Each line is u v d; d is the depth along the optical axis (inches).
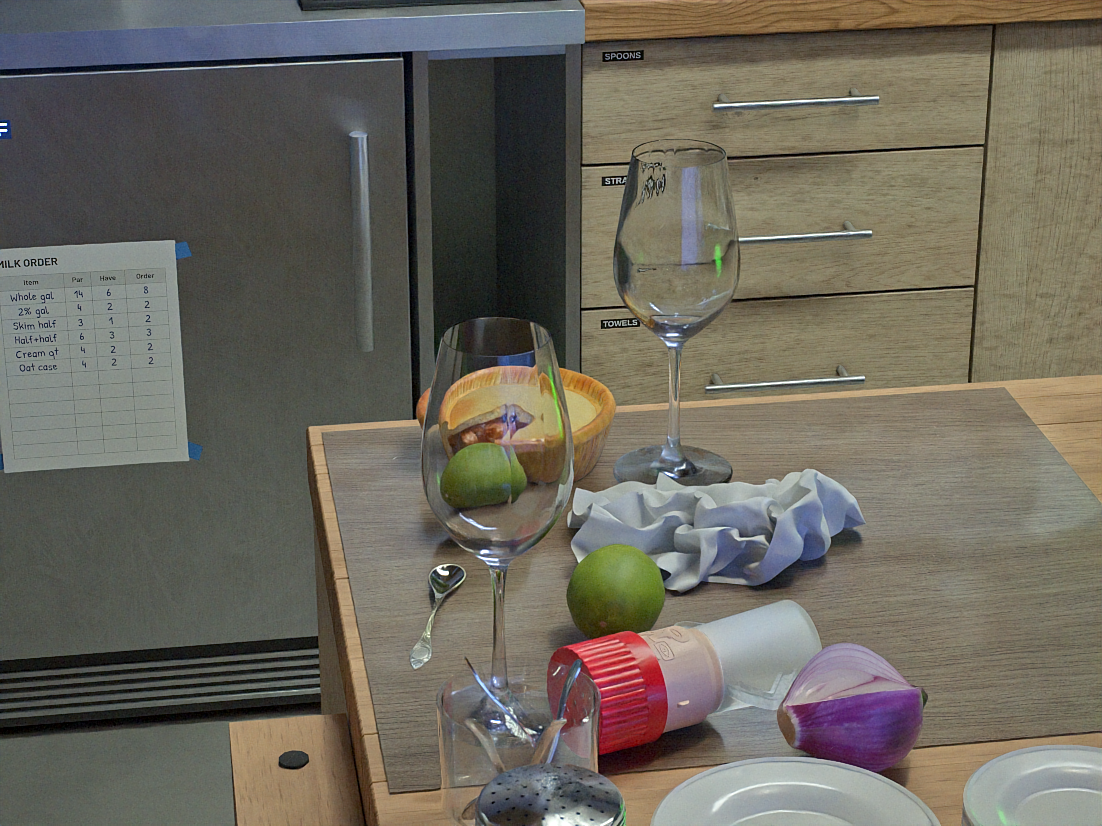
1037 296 124.75
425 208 117.15
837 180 120.62
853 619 59.64
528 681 56.96
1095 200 123.20
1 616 120.94
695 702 53.79
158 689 124.98
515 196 134.97
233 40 111.61
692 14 115.42
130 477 119.19
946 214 122.23
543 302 127.30
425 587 61.16
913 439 69.16
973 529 64.04
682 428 69.86
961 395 71.96
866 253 122.36
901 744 52.22
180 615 122.44
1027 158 121.75
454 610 60.08
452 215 143.10
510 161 136.03
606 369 122.57
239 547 121.52
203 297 116.25
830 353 124.16
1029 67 119.92
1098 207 123.38
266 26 111.60
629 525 62.92
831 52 118.04
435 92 140.11
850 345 124.17
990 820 49.40
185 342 116.97
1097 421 70.39
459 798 52.57
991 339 125.28
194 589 122.01
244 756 57.35
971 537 63.62
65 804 119.51
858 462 67.78
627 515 62.92
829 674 53.29
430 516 64.77
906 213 121.87
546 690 56.58
